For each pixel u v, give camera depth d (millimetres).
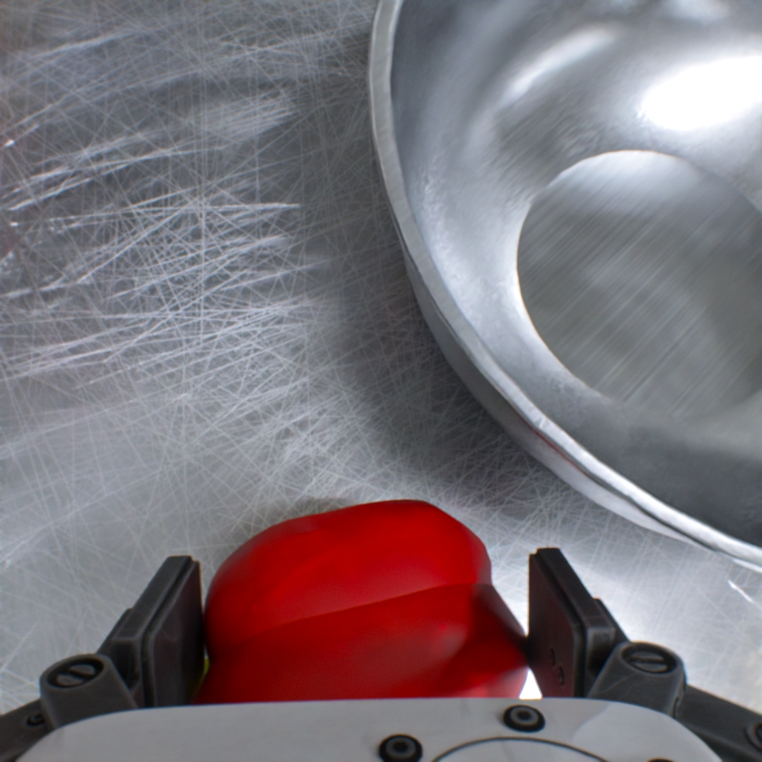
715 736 111
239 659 152
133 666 129
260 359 240
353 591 158
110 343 237
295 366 241
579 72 266
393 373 244
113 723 98
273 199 260
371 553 162
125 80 269
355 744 90
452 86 238
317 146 269
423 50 212
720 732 112
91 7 277
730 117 274
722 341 256
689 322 257
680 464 227
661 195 273
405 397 242
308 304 248
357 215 261
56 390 230
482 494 234
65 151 257
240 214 256
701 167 279
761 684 224
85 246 246
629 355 251
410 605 158
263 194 260
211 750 90
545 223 264
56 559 215
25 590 211
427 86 224
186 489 225
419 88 219
